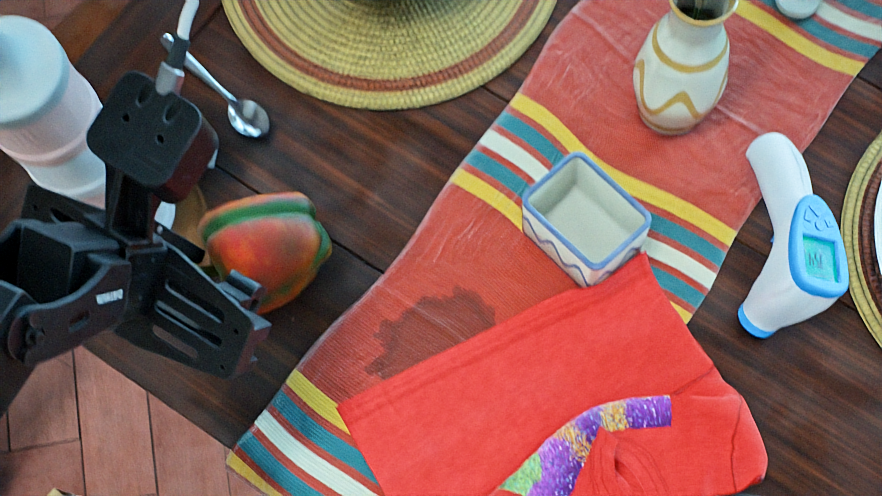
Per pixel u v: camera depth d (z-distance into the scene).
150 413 1.365
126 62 0.640
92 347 0.593
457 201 0.611
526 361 0.583
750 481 0.538
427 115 0.628
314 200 0.615
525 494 0.549
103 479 1.343
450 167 0.619
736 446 0.547
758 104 0.626
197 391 0.585
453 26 0.639
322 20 0.641
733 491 0.545
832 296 0.520
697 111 0.583
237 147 0.624
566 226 0.600
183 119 0.380
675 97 0.570
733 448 0.548
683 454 0.568
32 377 1.380
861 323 0.591
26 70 0.452
